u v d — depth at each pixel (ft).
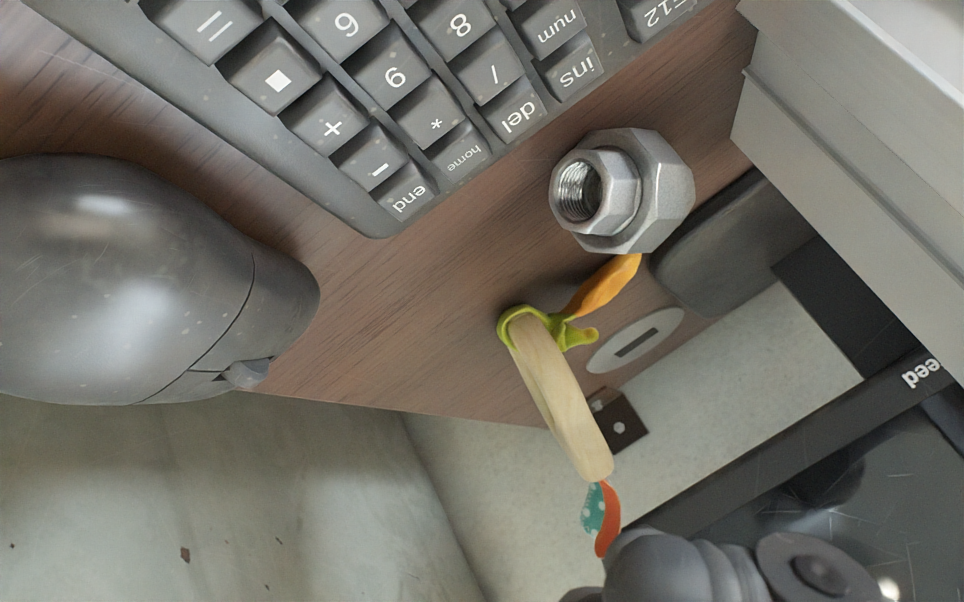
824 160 0.761
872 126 0.609
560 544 1.794
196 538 1.175
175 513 1.173
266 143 0.489
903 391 1.024
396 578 1.545
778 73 0.762
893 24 0.647
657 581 0.204
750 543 1.085
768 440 1.106
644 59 0.704
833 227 0.811
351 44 0.432
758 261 1.311
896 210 0.691
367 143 0.507
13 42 0.409
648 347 1.564
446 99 0.504
